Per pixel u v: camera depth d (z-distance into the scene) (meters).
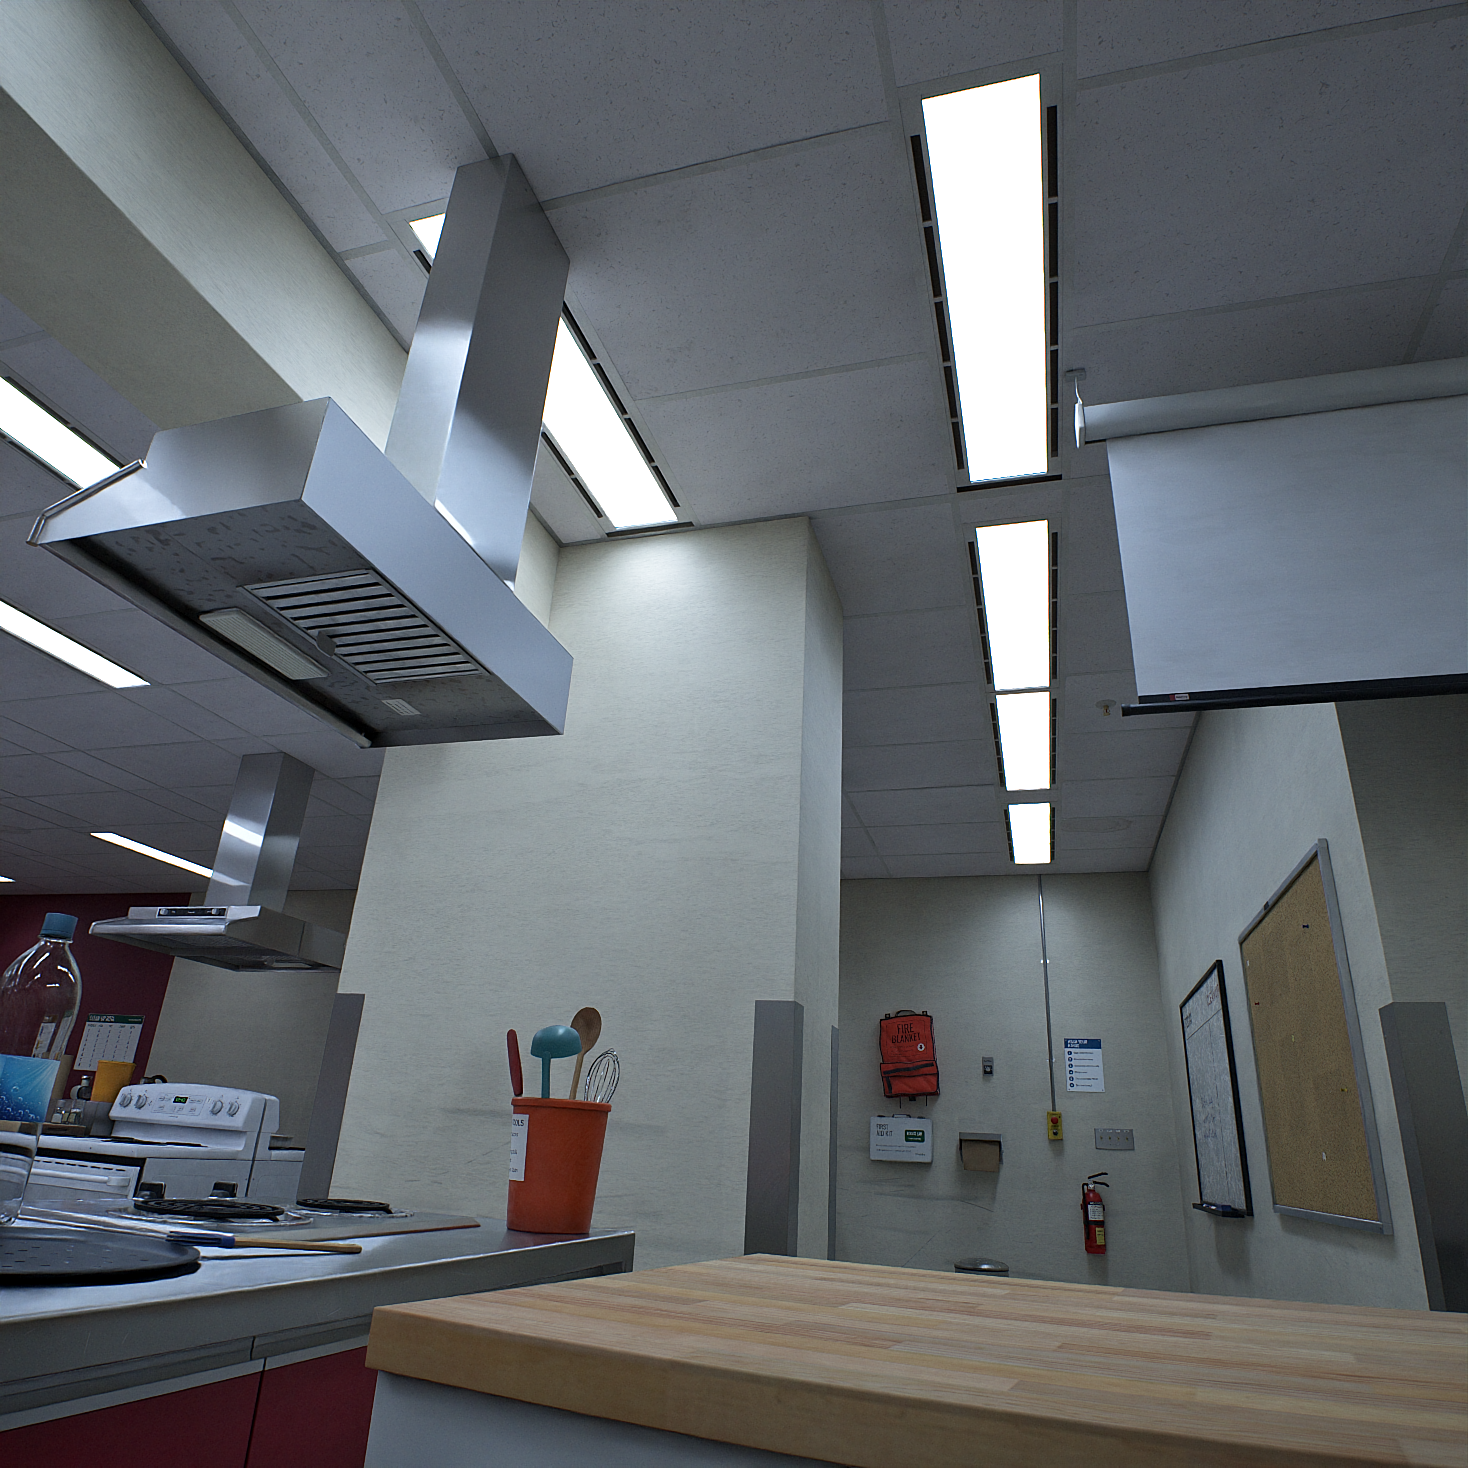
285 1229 1.129
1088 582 3.078
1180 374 2.249
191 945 4.613
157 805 5.821
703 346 2.256
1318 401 2.040
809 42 1.611
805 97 1.700
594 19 1.593
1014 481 2.795
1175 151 1.747
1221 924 3.740
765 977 2.339
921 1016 5.955
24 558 3.267
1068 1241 5.341
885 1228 5.625
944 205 1.889
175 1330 0.731
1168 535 2.059
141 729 4.682
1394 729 2.155
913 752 4.437
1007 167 1.806
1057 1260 5.320
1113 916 5.949
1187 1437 0.457
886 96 1.687
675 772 2.627
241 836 4.717
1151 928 5.860
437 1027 2.528
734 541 2.874
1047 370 2.264
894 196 1.870
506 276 1.770
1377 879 2.047
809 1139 2.355
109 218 1.567
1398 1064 1.929
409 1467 0.636
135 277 1.680
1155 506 2.094
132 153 1.580
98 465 2.785
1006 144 1.764
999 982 5.986
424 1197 2.359
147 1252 0.944
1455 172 1.739
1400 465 1.974
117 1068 4.410
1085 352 2.206
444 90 1.716
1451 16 1.494
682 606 2.834
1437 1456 0.427
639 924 2.484
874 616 3.342
